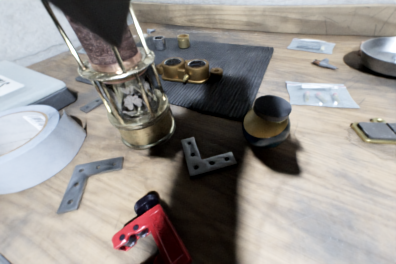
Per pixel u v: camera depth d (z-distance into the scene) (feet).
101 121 0.879
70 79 1.213
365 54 0.989
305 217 0.514
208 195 0.579
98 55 0.473
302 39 1.373
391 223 0.496
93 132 0.826
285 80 1.041
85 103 1.000
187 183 0.614
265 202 0.551
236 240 0.484
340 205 0.533
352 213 0.516
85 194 0.608
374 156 0.644
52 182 0.651
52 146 0.634
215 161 0.654
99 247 0.494
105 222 0.539
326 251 0.457
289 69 1.130
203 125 0.813
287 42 1.441
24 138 0.787
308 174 0.609
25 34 1.436
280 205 0.542
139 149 0.724
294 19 1.496
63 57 1.492
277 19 1.544
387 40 1.096
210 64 1.220
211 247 0.476
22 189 0.632
